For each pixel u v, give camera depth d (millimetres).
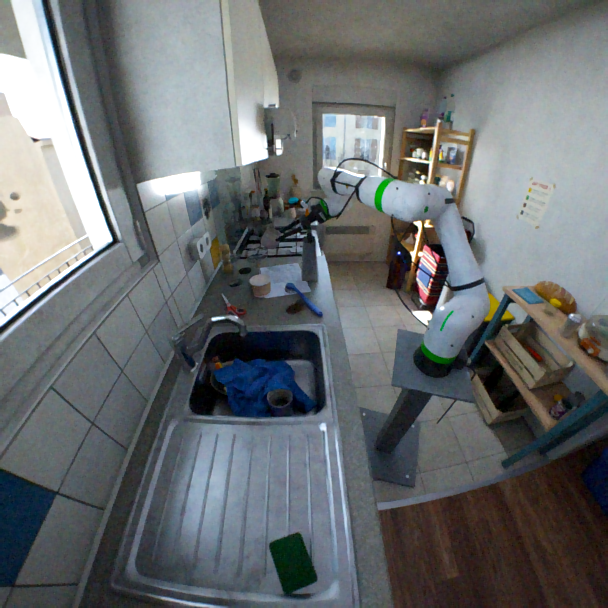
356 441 526
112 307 490
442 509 959
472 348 1582
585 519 718
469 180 1812
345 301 2527
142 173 531
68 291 363
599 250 804
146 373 602
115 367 478
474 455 1168
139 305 591
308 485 449
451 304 668
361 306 2450
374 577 295
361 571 305
